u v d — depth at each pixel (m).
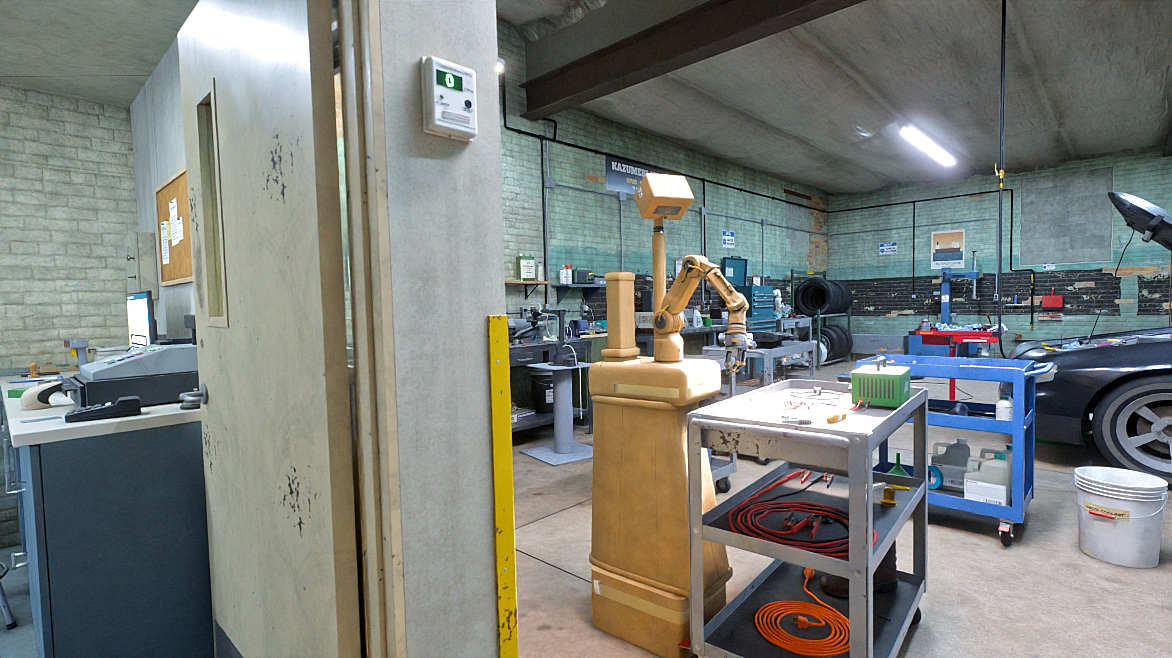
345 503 1.101
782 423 1.540
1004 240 9.334
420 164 1.065
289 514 1.242
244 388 1.417
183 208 2.548
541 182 5.717
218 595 1.699
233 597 1.587
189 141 1.650
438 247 1.096
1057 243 8.878
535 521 3.181
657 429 1.980
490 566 1.199
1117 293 8.443
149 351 1.927
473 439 1.162
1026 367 2.737
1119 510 2.499
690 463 1.723
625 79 4.645
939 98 5.793
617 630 2.056
